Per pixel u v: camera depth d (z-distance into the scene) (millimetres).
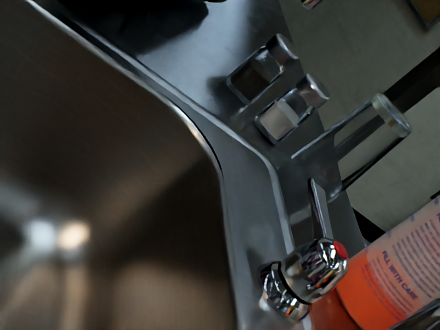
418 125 3154
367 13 3585
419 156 3276
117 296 622
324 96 743
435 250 586
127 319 589
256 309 514
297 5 4232
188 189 634
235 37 930
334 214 772
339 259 523
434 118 3137
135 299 598
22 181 664
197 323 518
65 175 671
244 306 504
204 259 558
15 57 589
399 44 3235
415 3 3289
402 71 3111
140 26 707
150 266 611
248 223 596
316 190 585
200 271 553
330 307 612
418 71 3024
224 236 558
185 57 745
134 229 661
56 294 639
